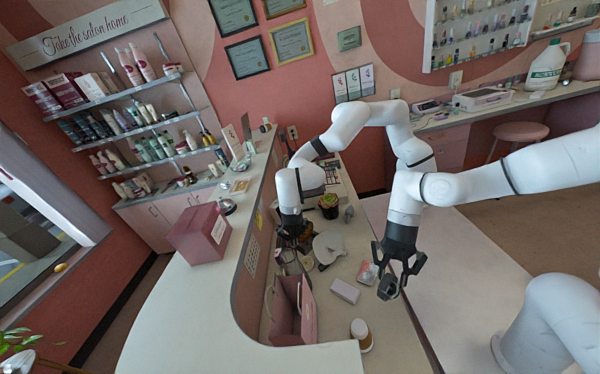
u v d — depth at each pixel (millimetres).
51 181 1522
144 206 1893
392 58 1537
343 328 640
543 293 384
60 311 1507
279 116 1769
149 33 1438
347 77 1587
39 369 1350
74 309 1585
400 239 491
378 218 1029
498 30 1371
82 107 1496
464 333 586
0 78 1469
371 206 1114
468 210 1781
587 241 1338
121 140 1868
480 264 726
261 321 724
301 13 1393
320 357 353
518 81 1565
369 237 899
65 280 1571
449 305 650
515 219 1597
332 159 1604
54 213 1520
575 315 339
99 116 1750
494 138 1805
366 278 743
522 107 1324
